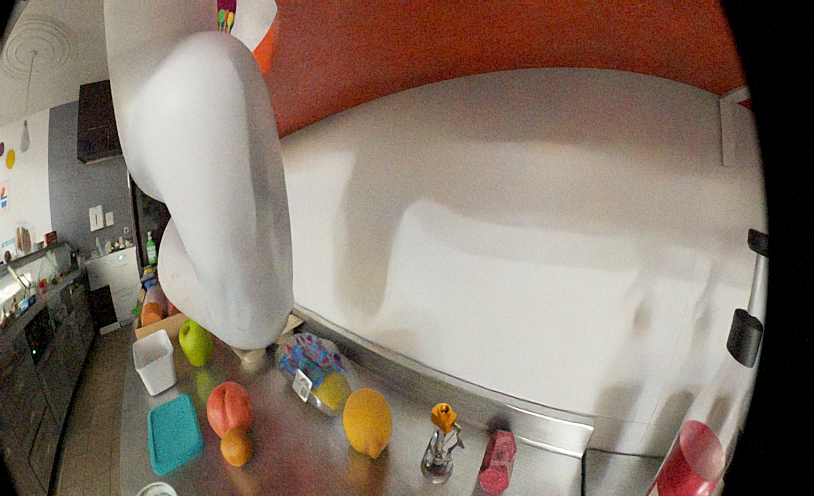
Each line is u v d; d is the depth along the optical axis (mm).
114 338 2058
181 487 211
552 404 259
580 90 186
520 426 277
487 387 334
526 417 270
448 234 347
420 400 399
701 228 83
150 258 1370
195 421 320
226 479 248
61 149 1444
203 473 245
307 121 482
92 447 706
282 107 363
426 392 390
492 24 148
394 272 426
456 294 352
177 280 131
